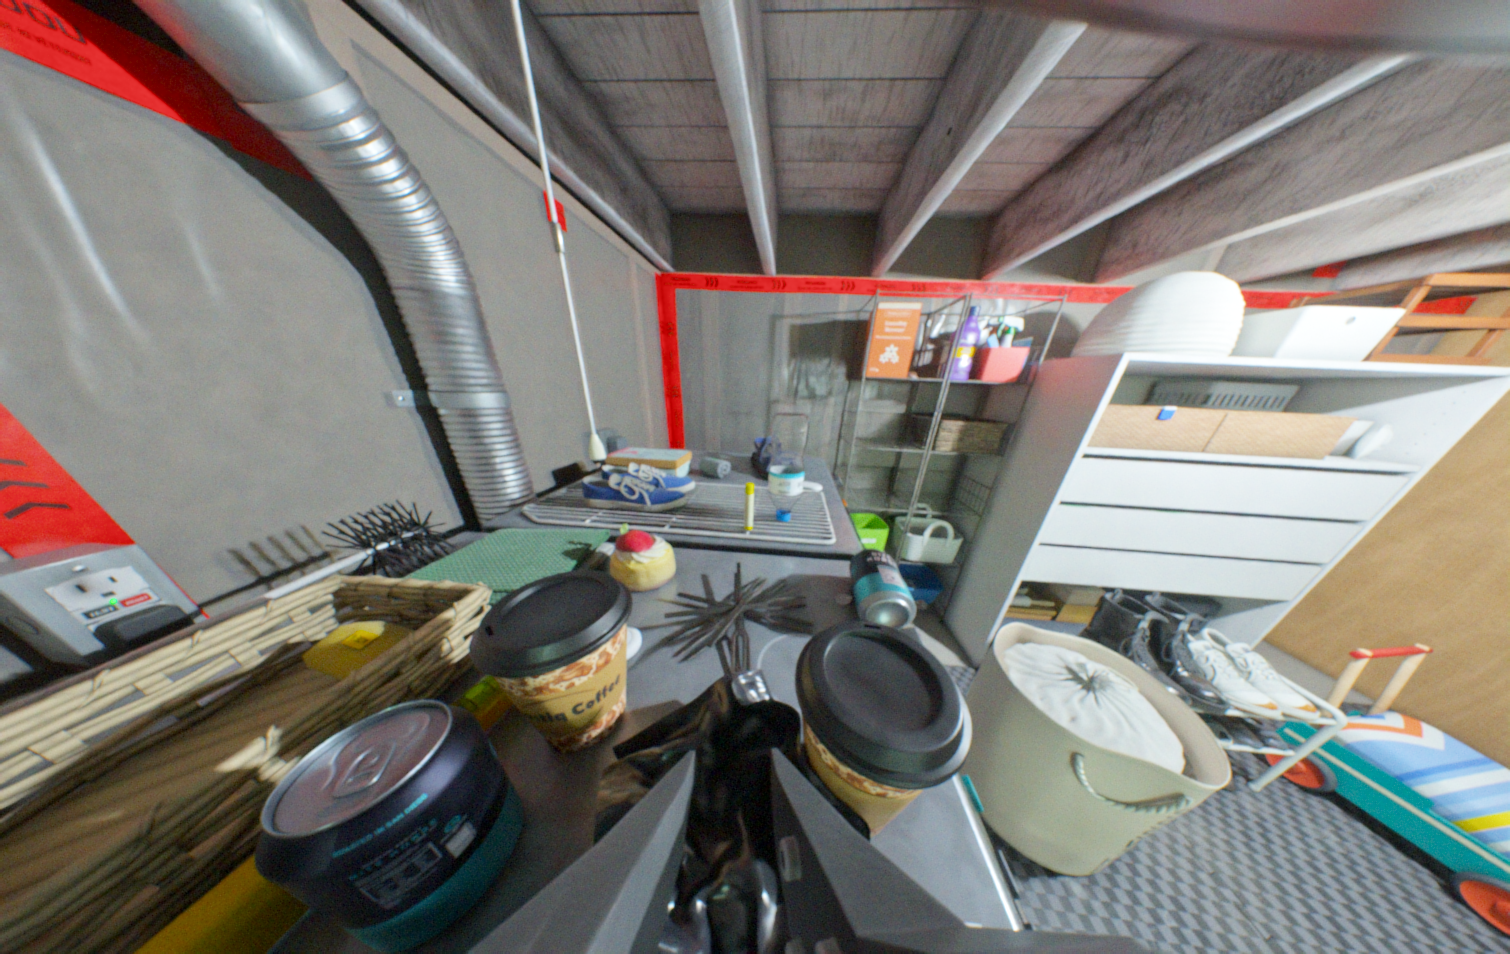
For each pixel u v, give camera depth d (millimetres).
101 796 172
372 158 341
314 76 293
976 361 1202
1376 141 644
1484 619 1118
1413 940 702
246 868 130
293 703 224
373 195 361
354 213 373
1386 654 896
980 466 1444
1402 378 952
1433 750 844
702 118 821
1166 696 762
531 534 423
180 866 134
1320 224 971
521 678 158
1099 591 1358
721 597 363
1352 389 1036
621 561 357
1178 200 979
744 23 454
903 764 119
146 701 190
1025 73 447
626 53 665
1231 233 851
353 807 108
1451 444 879
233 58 268
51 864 149
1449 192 780
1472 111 552
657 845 60
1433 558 1213
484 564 354
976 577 1410
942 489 1628
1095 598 1378
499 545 394
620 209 923
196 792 134
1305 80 462
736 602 337
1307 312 812
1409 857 834
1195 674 879
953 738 125
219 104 317
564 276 182
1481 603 1125
